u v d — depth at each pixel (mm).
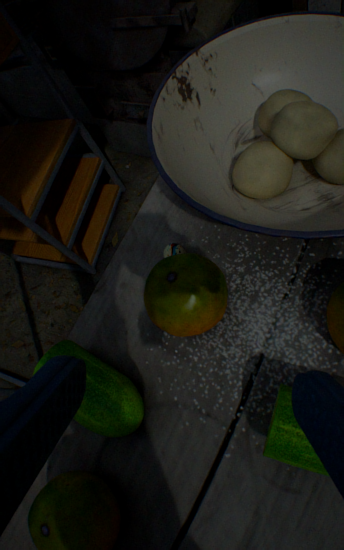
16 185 1050
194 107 337
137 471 266
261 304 294
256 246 318
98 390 250
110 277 354
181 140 320
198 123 342
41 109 1917
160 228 361
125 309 332
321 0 849
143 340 313
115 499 241
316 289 285
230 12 898
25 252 1475
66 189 1287
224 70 340
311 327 273
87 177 1279
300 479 229
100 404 243
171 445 267
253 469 242
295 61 334
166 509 247
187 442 264
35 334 1352
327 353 261
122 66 1020
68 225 1202
